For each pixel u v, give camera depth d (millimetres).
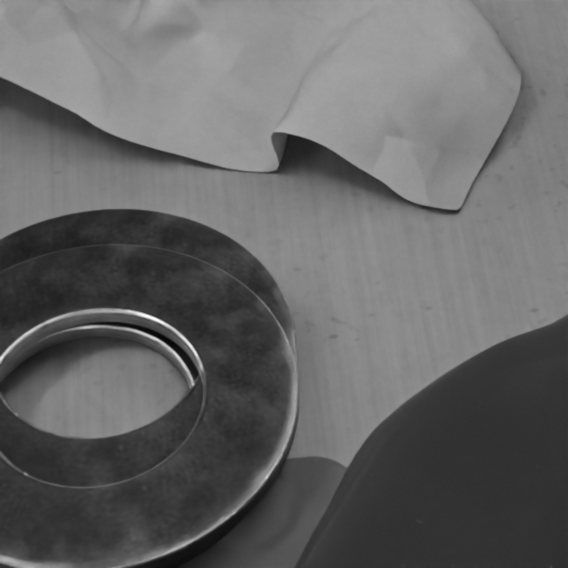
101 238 439
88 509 378
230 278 421
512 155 462
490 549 319
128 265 426
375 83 450
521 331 426
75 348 429
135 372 423
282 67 479
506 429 334
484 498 326
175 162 466
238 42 478
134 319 417
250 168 462
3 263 435
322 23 481
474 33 464
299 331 429
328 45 467
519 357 347
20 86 486
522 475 329
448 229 447
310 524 390
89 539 373
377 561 318
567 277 435
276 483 397
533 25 492
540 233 445
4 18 467
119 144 471
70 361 426
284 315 418
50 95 459
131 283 422
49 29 463
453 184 455
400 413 348
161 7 478
